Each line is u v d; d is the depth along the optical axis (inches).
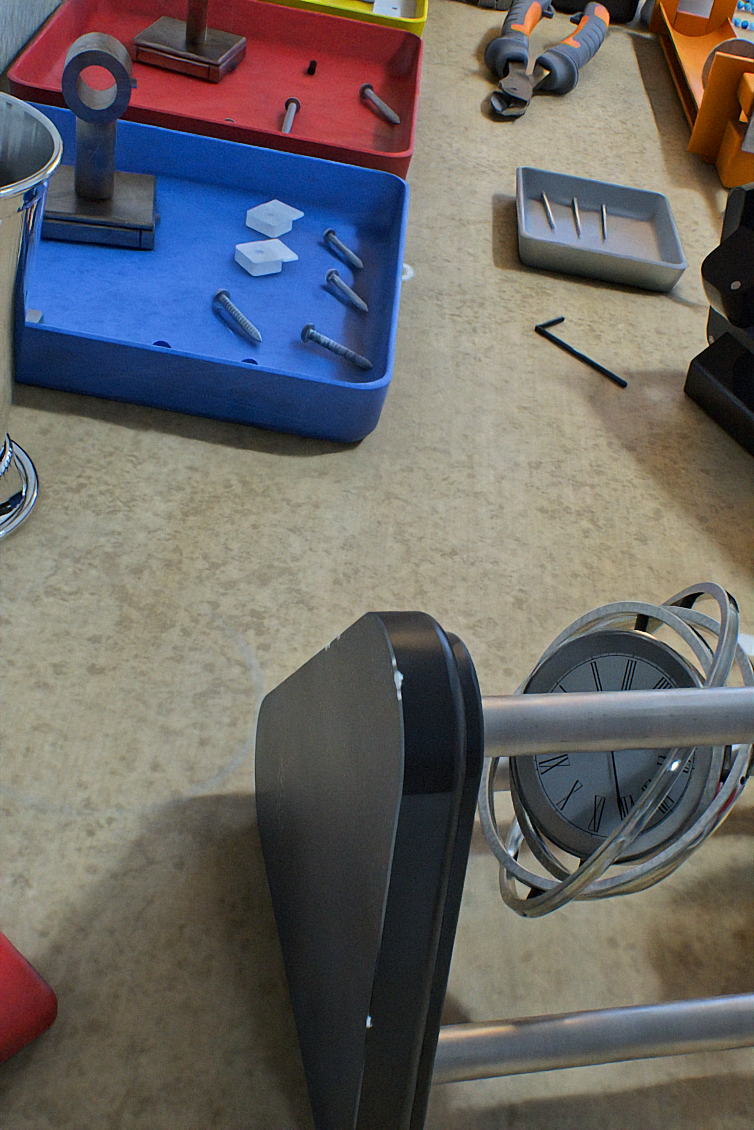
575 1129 12.44
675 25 40.04
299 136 26.79
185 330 22.23
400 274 22.84
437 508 19.73
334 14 33.96
